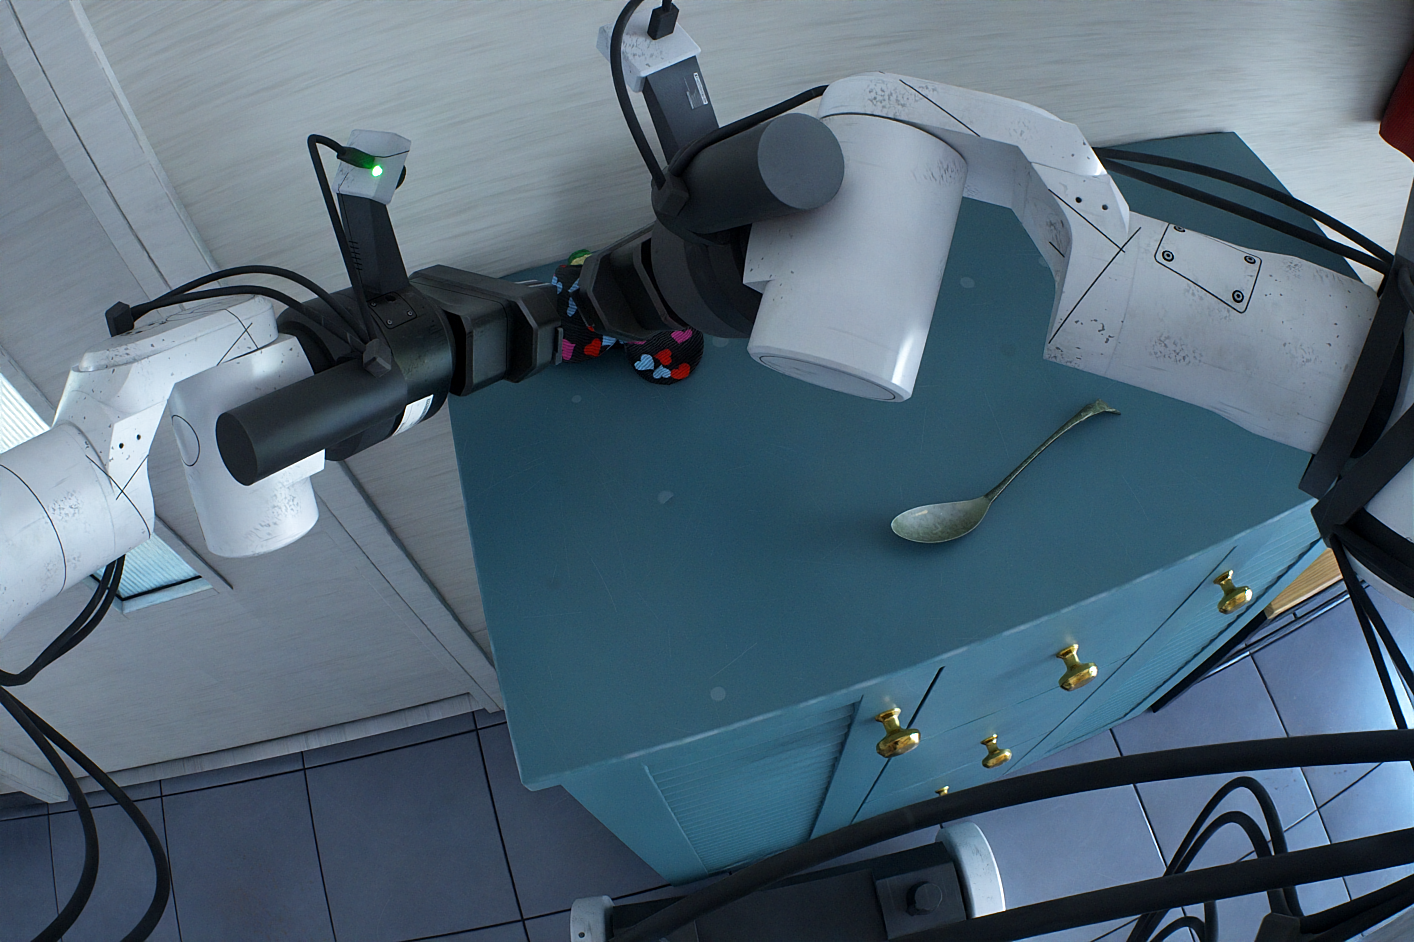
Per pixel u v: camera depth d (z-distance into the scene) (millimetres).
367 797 1354
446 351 474
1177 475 560
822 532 553
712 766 619
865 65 618
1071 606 517
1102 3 608
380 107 529
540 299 526
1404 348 251
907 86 310
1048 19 614
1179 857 333
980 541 544
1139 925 339
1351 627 1394
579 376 627
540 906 1256
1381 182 926
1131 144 750
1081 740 1265
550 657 518
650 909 1081
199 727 1283
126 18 397
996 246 678
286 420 358
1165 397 594
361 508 864
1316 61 708
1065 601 518
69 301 575
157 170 487
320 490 820
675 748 494
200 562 909
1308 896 1138
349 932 1225
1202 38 659
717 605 531
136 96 444
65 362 621
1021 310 642
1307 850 79
